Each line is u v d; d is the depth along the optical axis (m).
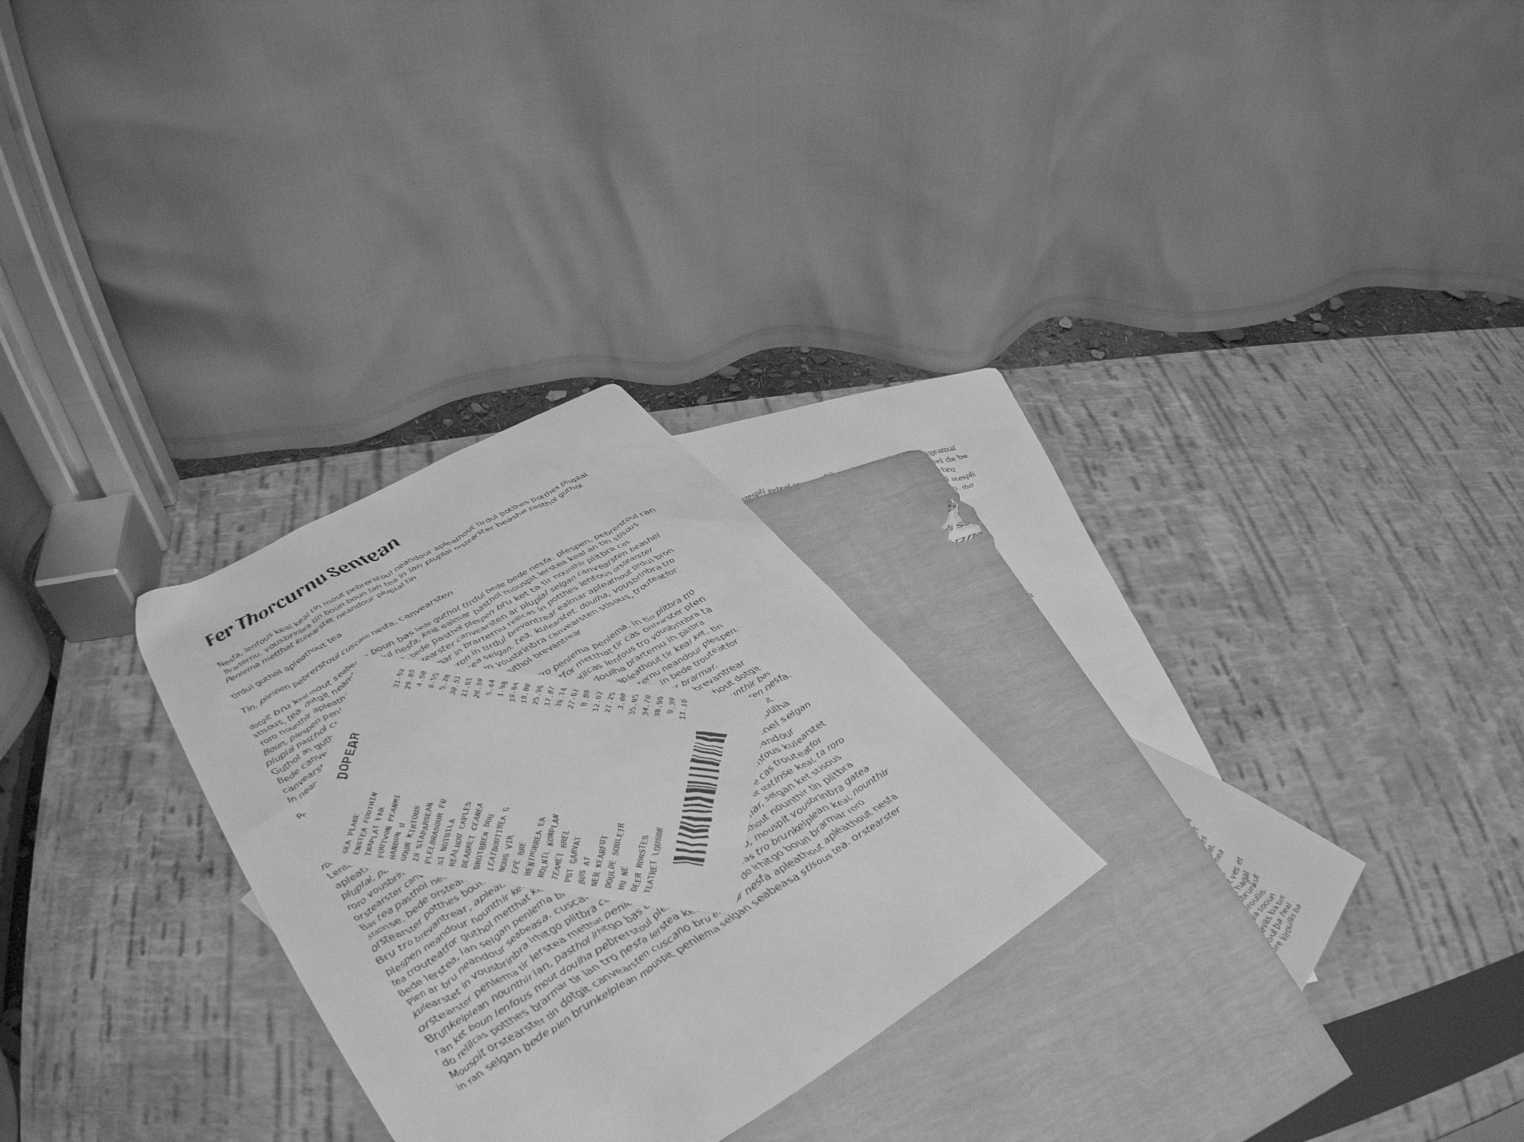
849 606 0.446
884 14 0.421
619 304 0.498
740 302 0.515
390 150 0.426
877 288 0.511
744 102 0.445
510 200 0.459
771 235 0.496
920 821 0.391
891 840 0.387
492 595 0.450
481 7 0.397
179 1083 0.334
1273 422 0.515
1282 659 0.436
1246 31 0.439
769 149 0.465
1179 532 0.475
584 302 0.501
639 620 0.442
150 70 0.370
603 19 0.403
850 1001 0.353
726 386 1.773
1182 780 0.403
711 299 0.503
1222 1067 0.336
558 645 0.435
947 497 0.480
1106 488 0.489
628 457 0.498
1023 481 0.491
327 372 0.478
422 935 0.366
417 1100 0.334
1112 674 0.432
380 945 0.365
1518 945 0.358
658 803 0.395
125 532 0.429
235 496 0.488
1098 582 0.458
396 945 0.365
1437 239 0.557
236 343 0.462
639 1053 0.341
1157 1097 0.331
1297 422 0.515
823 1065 0.340
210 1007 0.351
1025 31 0.417
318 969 0.360
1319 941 0.364
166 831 0.390
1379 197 0.533
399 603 0.448
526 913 0.370
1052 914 0.370
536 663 0.430
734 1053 0.343
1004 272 0.502
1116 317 0.553
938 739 0.411
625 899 0.373
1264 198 0.500
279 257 0.434
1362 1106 0.328
